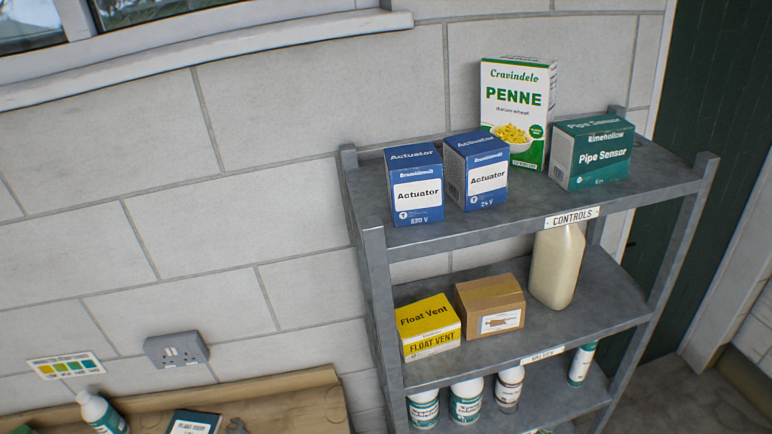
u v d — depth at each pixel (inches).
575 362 40.06
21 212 27.37
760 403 63.52
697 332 72.28
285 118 28.77
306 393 43.23
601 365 72.09
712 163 24.11
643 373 75.98
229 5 27.72
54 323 33.42
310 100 28.49
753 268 58.08
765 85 45.33
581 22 29.25
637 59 31.89
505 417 40.04
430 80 29.54
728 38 40.40
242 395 42.40
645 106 34.77
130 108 25.72
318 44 26.57
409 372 30.37
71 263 30.65
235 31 27.88
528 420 39.34
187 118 27.11
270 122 28.68
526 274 38.21
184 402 41.38
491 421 39.87
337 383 44.14
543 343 31.17
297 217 33.23
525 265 39.31
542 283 33.84
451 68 29.36
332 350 42.41
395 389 28.77
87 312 33.64
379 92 29.25
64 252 29.98
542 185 25.92
